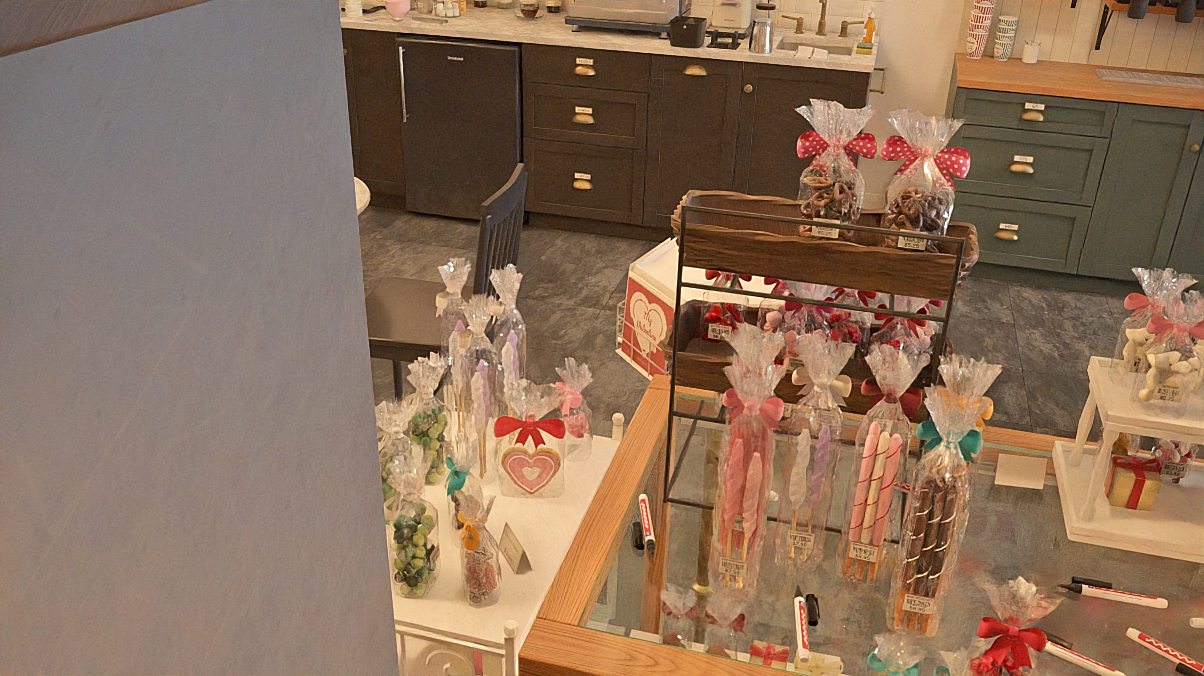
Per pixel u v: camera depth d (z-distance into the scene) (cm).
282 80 47.3
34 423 35.6
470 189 486.9
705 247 119.1
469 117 470.8
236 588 49.8
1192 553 122.5
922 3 459.4
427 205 497.0
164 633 44.7
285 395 51.7
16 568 35.7
